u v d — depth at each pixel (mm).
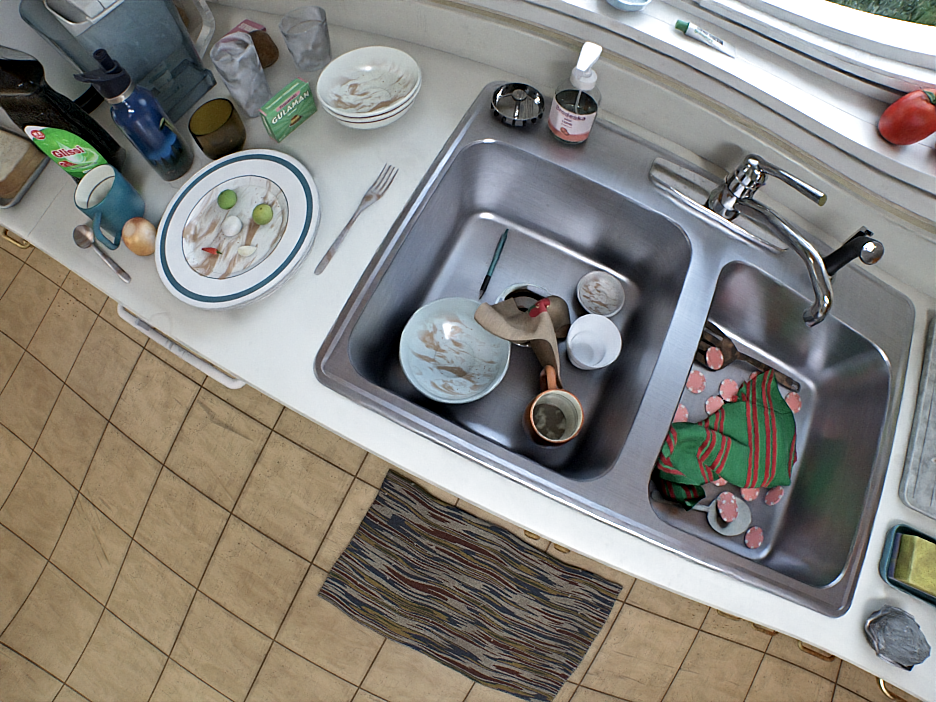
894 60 474
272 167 659
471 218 873
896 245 608
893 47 467
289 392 615
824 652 1314
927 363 613
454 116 719
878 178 543
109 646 1316
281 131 694
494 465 591
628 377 714
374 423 607
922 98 449
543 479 588
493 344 798
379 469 1489
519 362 819
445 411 797
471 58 745
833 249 670
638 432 602
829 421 737
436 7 663
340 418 608
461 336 817
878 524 566
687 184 675
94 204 636
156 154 624
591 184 696
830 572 570
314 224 629
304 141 710
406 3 672
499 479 591
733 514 741
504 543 1426
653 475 757
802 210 670
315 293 648
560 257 863
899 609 521
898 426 601
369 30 764
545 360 766
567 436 759
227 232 630
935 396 609
